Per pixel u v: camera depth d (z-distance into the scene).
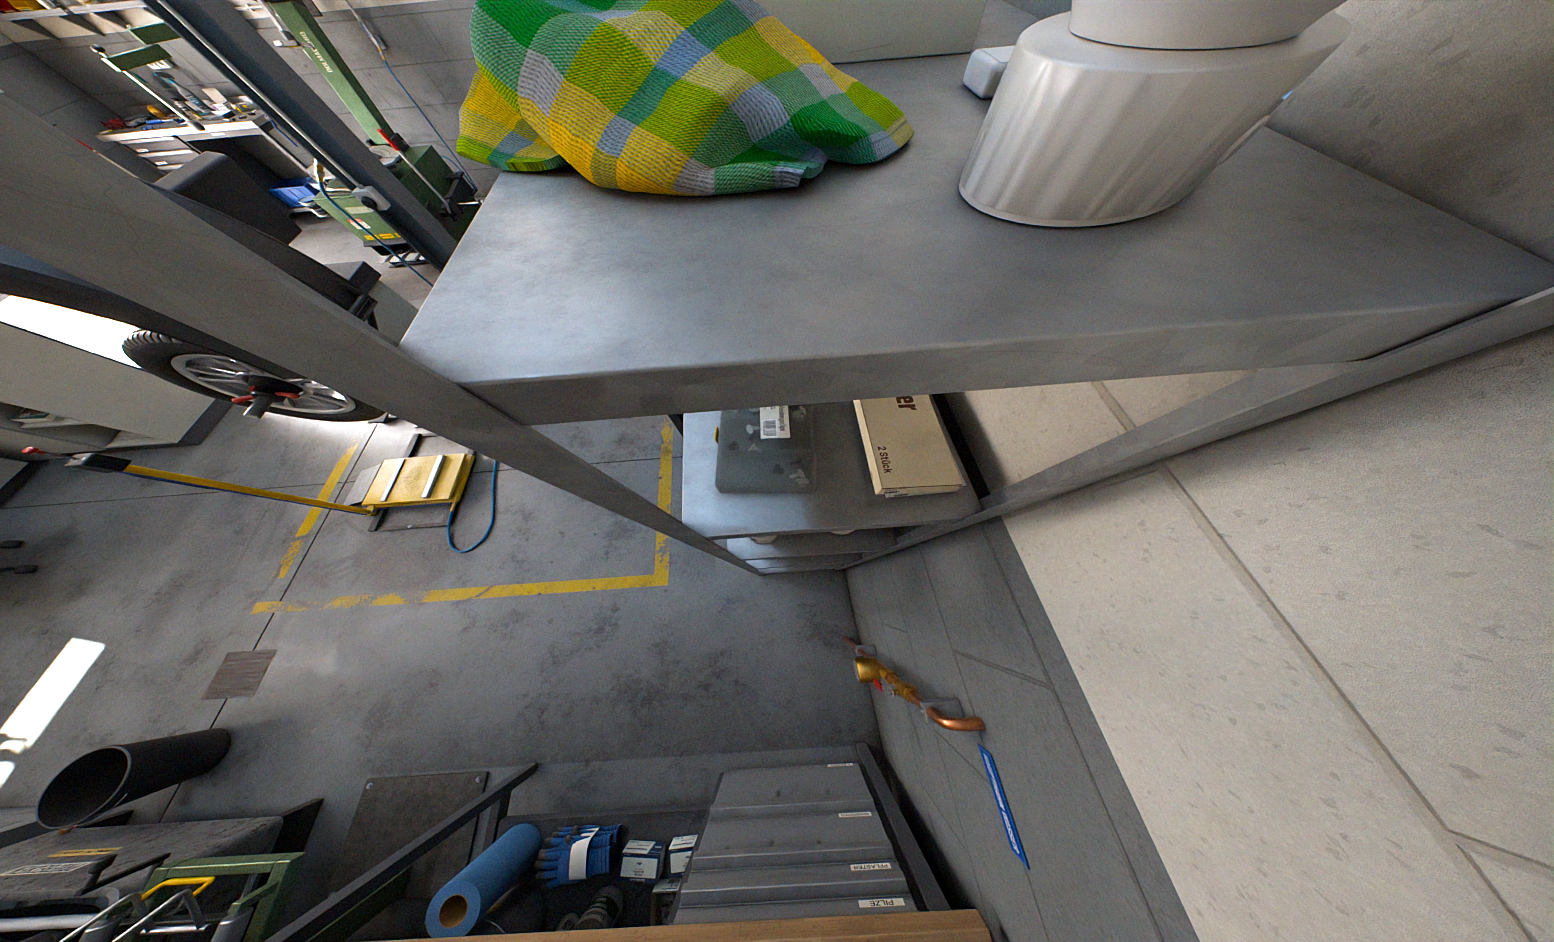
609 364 0.112
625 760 1.335
